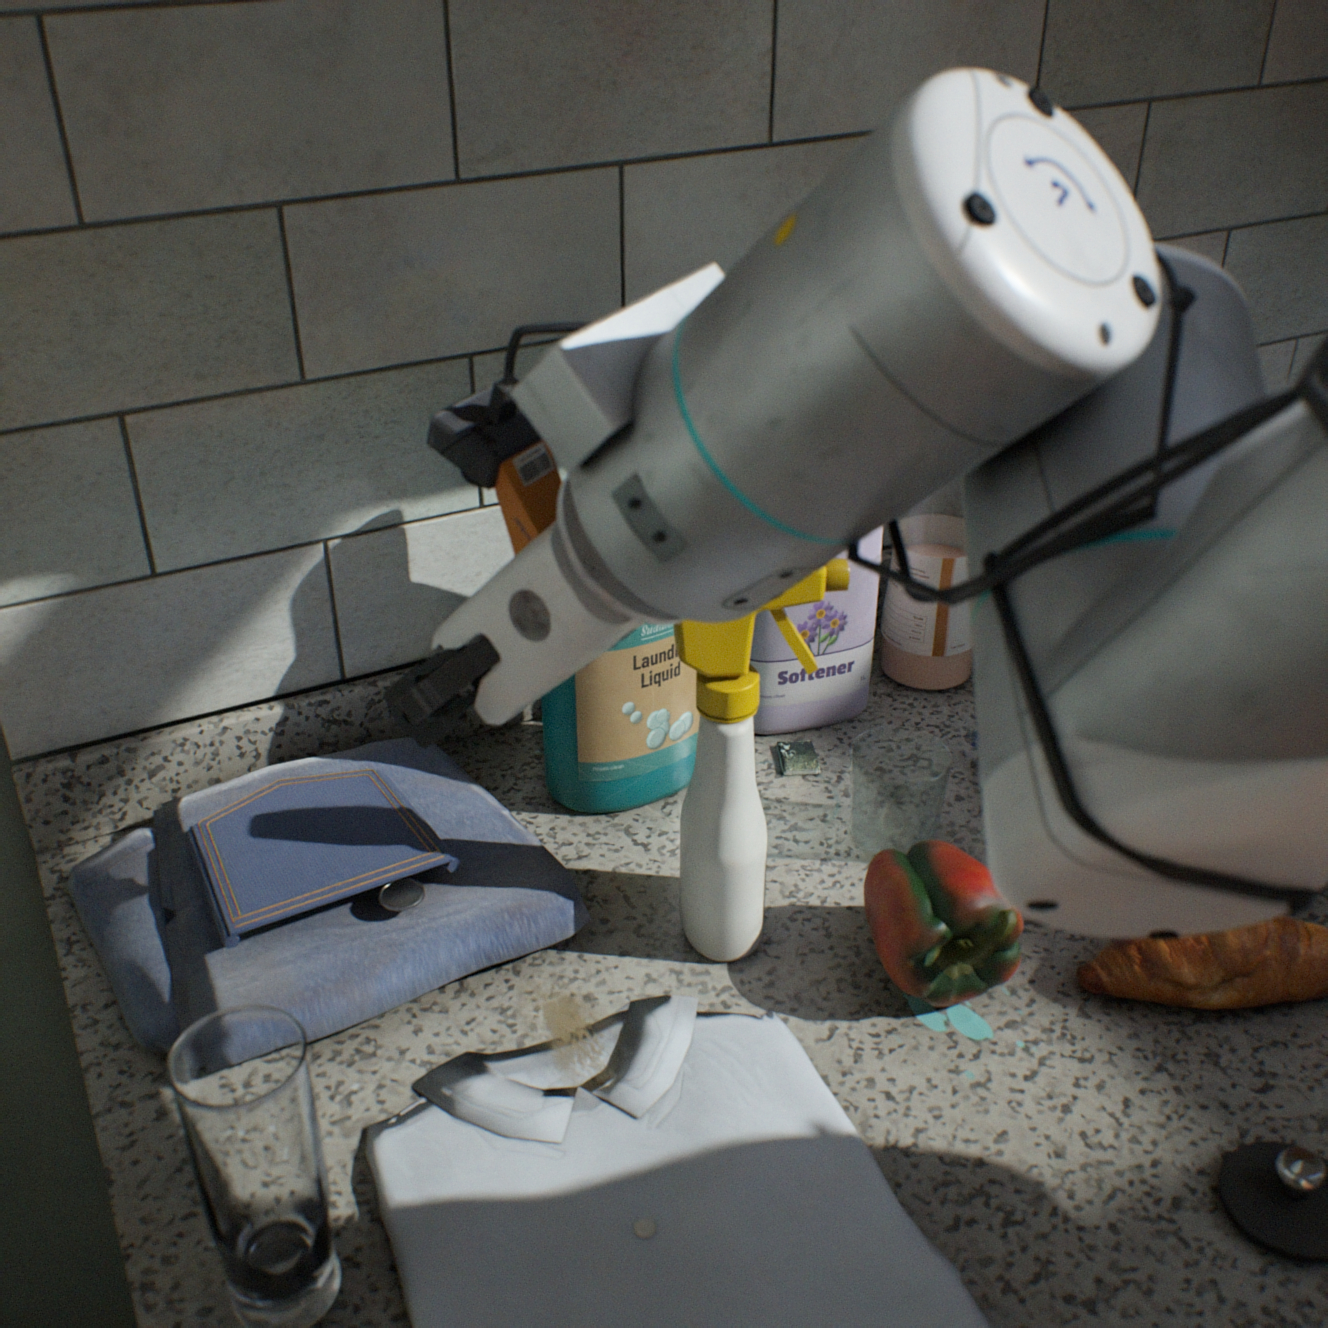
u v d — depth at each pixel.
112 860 0.855
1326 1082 0.739
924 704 1.028
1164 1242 0.660
